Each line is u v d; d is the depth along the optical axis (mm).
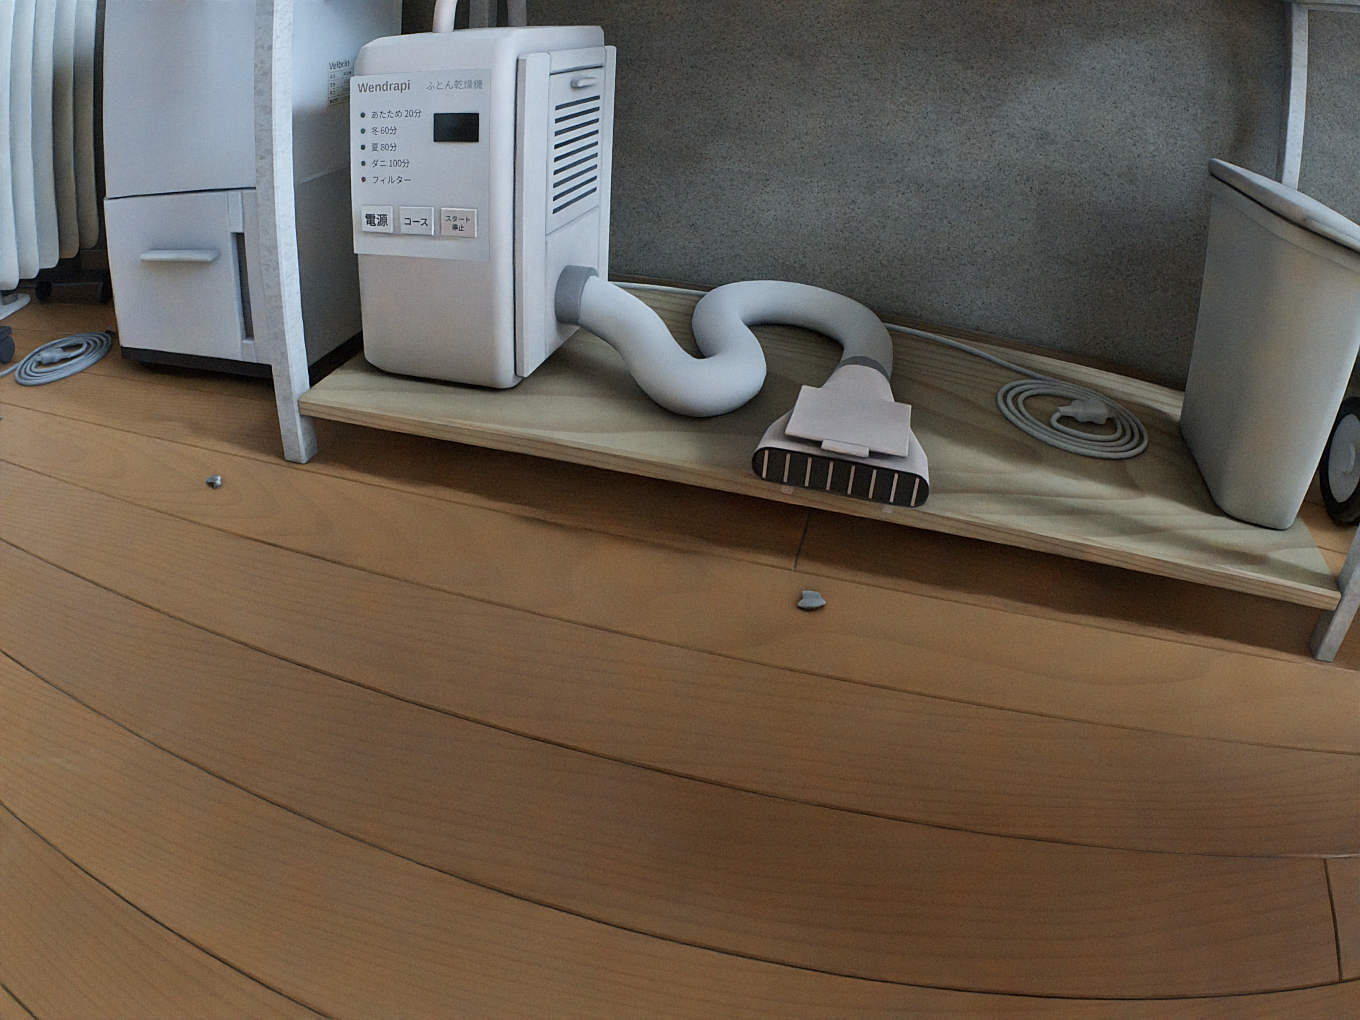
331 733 475
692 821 443
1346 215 692
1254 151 708
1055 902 391
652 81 879
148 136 722
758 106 865
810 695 528
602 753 482
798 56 824
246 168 715
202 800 417
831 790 464
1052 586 632
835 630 582
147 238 787
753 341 719
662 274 991
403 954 358
